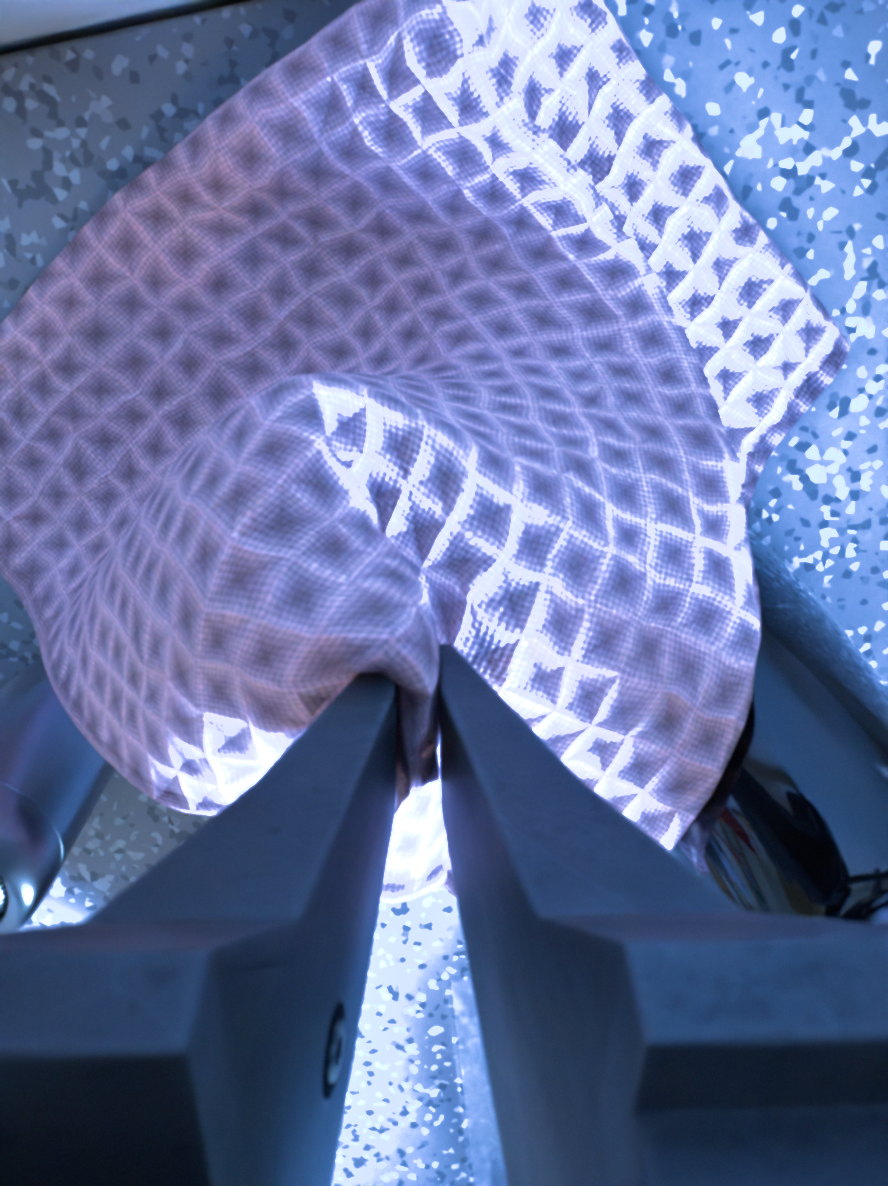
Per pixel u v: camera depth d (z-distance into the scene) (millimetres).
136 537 143
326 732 100
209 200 170
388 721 107
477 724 102
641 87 164
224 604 115
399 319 180
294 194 169
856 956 50
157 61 171
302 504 116
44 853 158
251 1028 59
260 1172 64
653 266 176
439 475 123
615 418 151
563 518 128
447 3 145
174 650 124
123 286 178
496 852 85
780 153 181
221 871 76
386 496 126
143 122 174
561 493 130
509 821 84
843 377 197
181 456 143
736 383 184
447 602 128
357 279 180
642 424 151
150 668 131
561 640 129
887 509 208
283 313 182
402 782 120
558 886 75
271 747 120
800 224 186
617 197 171
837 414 200
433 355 173
